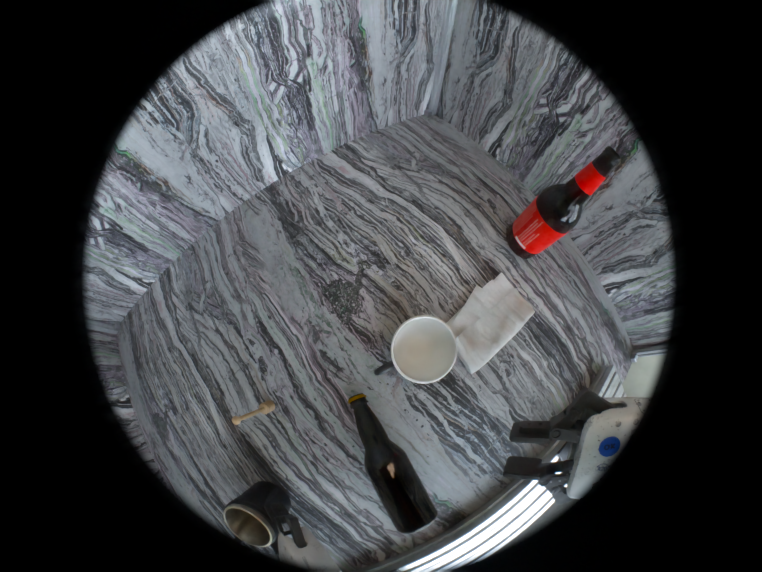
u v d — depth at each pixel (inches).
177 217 13.09
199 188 12.95
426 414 12.16
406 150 19.21
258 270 15.29
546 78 8.93
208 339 13.50
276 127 13.62
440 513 9.42
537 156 14.80
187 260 15.68
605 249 12.97
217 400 12.03
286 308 14.38
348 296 14.66
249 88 9.49
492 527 7.47
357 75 13.28
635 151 6.44
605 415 3.62
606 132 7.75
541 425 5.52
